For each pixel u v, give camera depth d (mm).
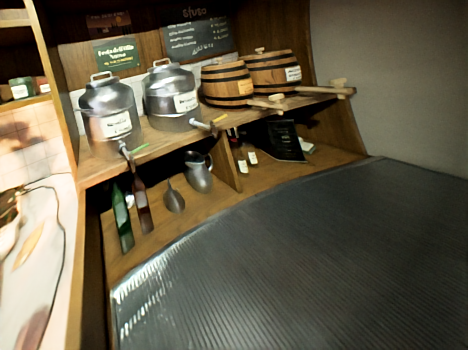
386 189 660
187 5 963
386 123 783
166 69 636
